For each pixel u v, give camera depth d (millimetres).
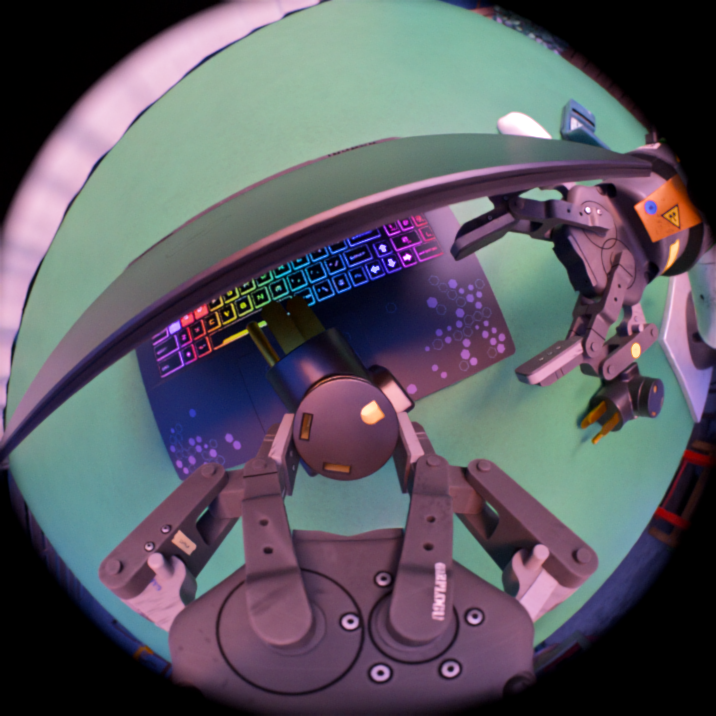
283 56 270
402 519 243
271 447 104
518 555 52
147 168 268
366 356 230
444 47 261
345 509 246
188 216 261
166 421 234
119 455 256
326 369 131
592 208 94
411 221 233
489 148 67
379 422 106
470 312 228
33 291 275
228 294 235
